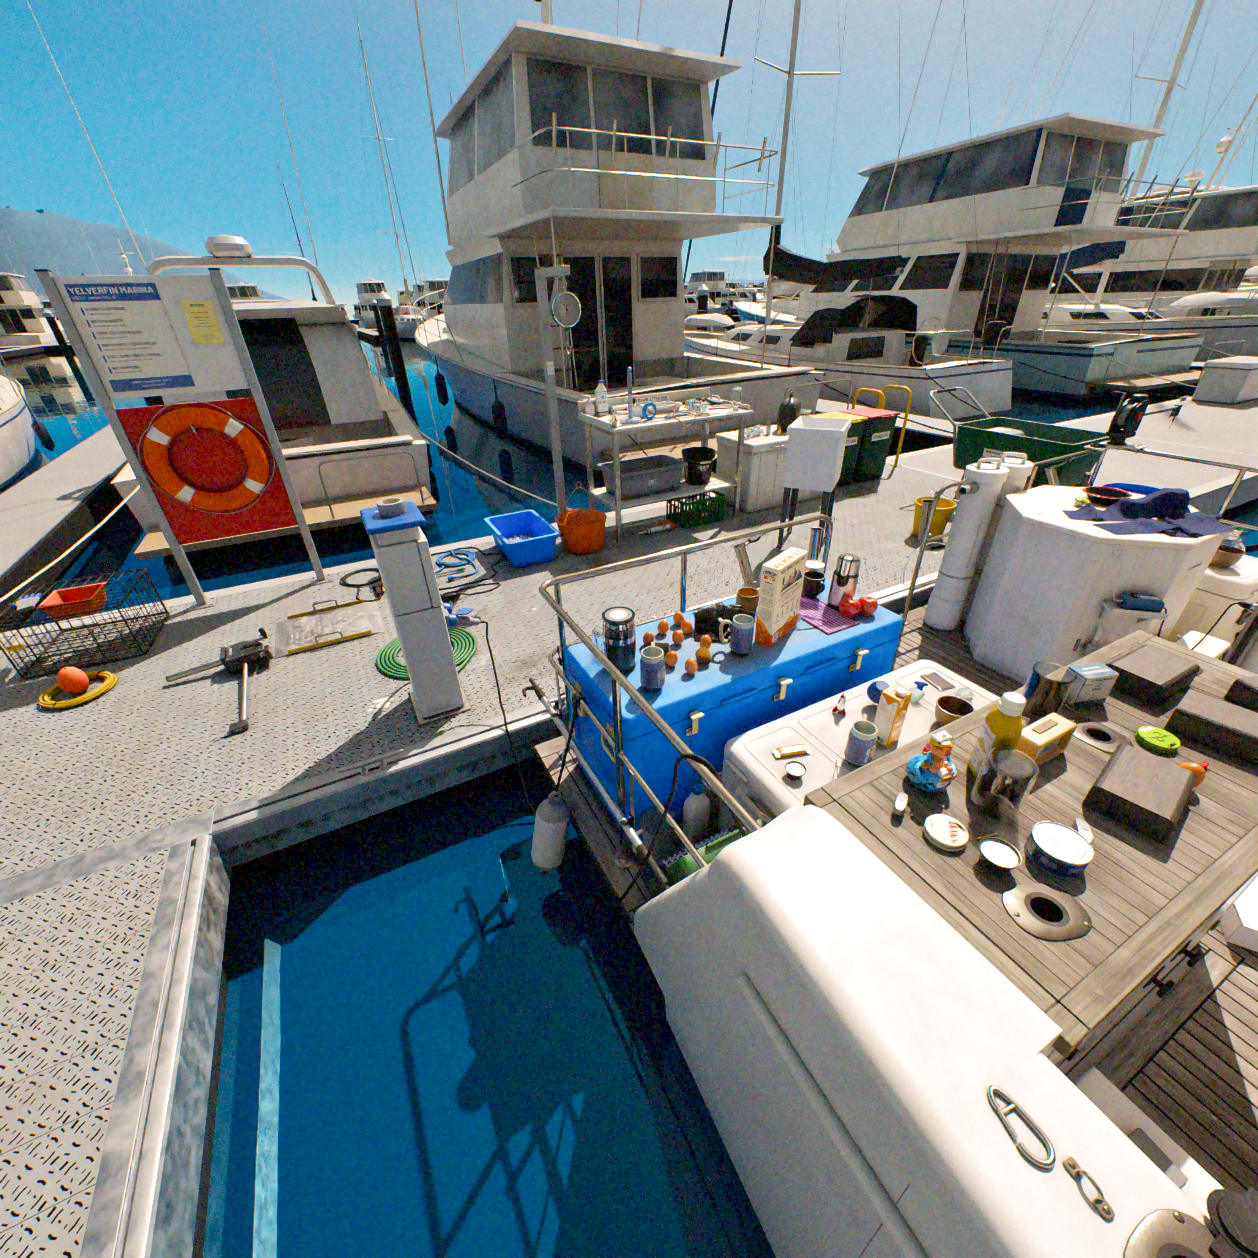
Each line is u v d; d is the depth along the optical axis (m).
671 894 1.266
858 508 4.956
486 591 3.723
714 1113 1.463
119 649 3.096
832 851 0.931
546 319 3.847
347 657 3.081
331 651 3.139
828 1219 0.901
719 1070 1.266
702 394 4.767
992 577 2.792
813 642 2.007
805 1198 0.967
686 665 1.834
